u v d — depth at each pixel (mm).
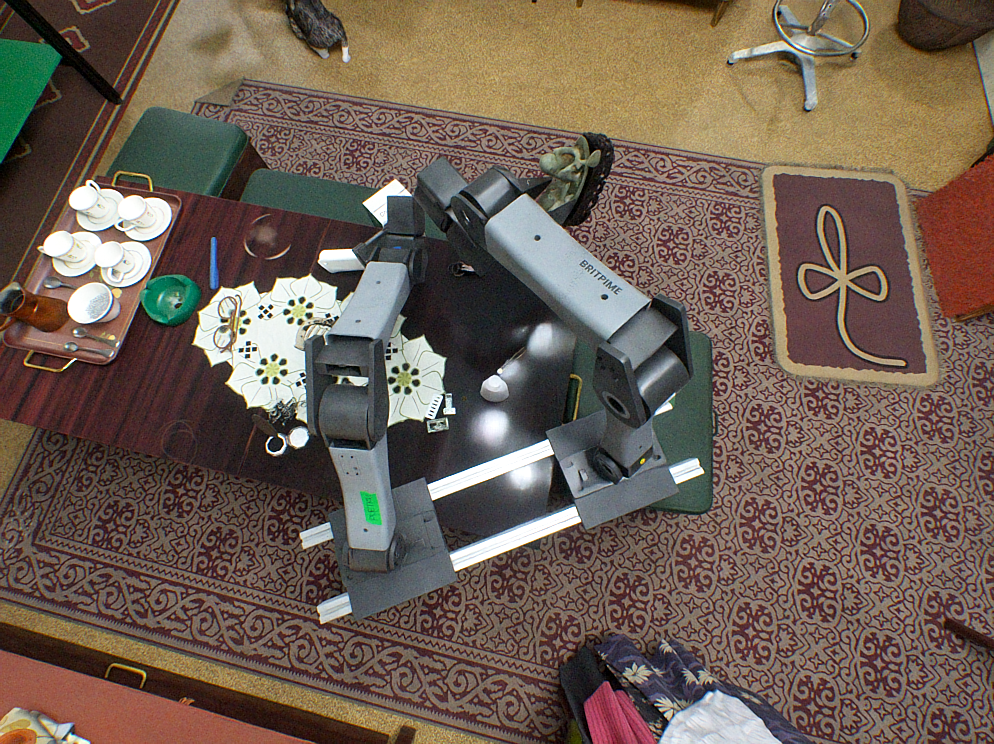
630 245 1569
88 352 871
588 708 879
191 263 923
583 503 742
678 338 379
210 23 1916
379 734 1161
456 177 491
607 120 1725
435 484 762
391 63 1829
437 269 906
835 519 1309
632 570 1285
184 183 1187
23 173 1720
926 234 1543
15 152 1748
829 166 1632
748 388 1421
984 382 1408
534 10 1890
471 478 768
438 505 781
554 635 1245
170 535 1341
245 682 1236
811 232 1560
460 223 462
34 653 1160
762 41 1815
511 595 1275
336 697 1220
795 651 1220
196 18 1926
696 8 1872
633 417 403
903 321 1463
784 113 1715
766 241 1550
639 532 1313
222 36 1893
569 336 860
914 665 1203
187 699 1060
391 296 534
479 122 1730
